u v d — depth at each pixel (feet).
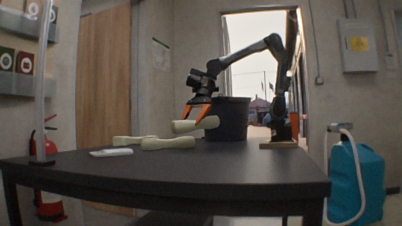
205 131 4.774
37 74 2.098
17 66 3.459
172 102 9.651
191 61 9.721
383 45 7.531
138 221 3.728
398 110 7.357
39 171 1.945
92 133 8.277
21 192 3.426
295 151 2.742
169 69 9.449
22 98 3.583
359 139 7.845
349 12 7.928
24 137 3.617
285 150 2.892
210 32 9.516
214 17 9.476
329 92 8.214
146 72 7.816
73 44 4.800
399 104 7.344
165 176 1.746
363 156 5.626
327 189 1.333
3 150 3.177
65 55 4.592
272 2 8.818
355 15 7.729
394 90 7.414
